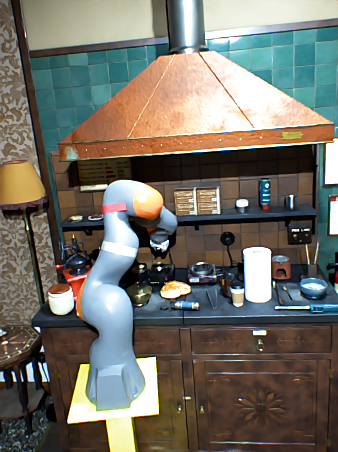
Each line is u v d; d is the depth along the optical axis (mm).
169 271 2162
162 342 1902
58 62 2114
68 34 2074
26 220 2218
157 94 1700
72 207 2320
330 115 2047
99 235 2348
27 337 2404
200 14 1811
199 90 1679
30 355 2479
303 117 1599
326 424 1938
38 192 2127
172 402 2003
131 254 1496
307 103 2042
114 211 1509
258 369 1892
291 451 2004
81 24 2054
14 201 2067
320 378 1870
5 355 2243
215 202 2109
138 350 1929
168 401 1999
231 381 1928
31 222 2394
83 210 2314
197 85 1684
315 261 2038
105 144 1698
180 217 2121
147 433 2069
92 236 2354
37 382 2531
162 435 2062
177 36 1827
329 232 2201
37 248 2439
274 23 1960
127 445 1647
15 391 2540
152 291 2096
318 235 2228
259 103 1634
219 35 1992
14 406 2410
